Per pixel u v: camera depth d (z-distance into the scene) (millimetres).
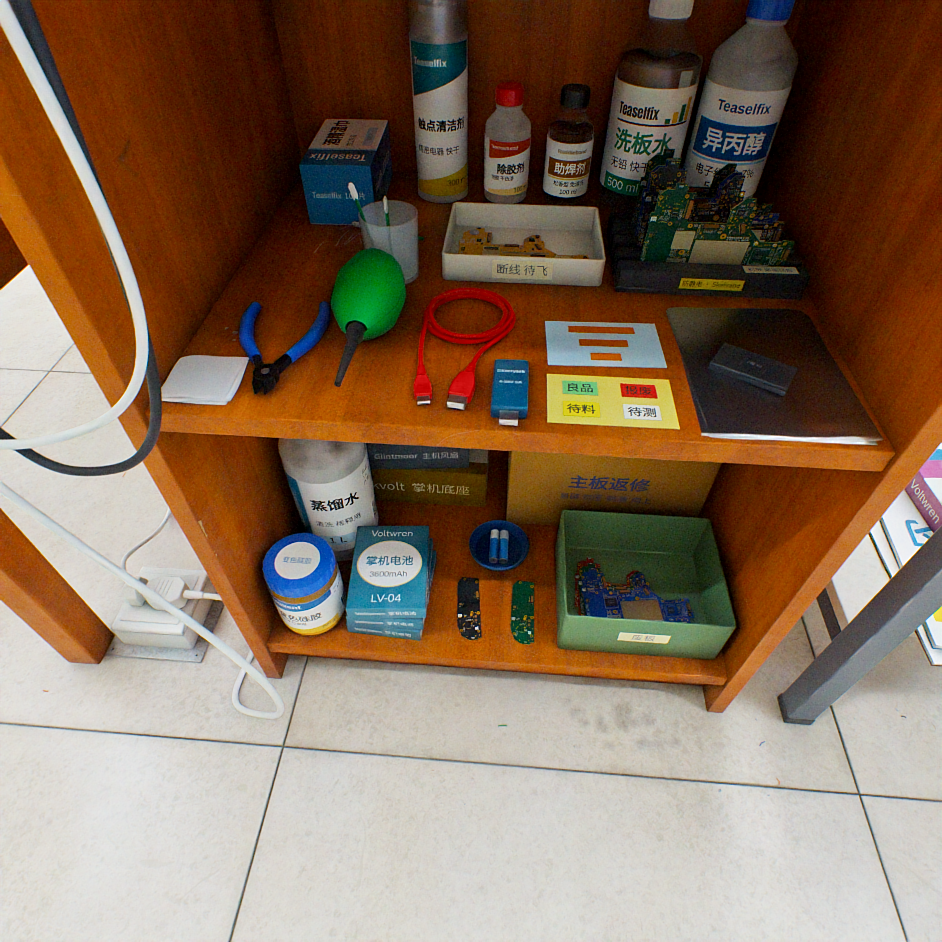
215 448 506
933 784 627
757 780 629
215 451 507
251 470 582
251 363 437
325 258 540
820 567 463
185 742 654
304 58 598
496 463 824
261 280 514
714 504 690
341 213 575
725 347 436
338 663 715
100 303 354
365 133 596
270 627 656
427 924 547
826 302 471
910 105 383
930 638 547
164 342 422
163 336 420
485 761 642
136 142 378
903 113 390
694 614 667
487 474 787
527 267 498
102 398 1037
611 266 531
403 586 624
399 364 436
